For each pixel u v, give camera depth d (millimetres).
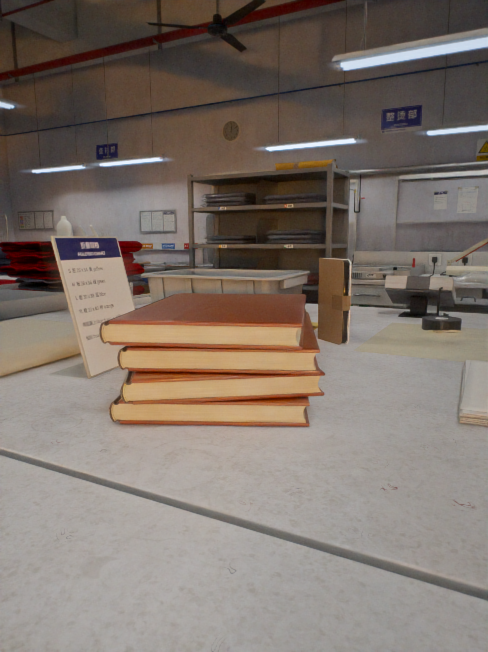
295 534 352
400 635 260
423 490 409
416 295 1320
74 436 526
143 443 507
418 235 6181
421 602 283
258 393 552
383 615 274
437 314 1218
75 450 491
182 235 7825
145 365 556
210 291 919
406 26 5884
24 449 494
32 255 1600
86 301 758
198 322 534
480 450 486
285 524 362
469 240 5921
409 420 567
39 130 8818
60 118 8636
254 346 529
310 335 606
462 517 369
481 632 262
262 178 3814
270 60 6722
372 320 1263
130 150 8042
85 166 7732
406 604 282
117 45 6876
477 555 325
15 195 9464
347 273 952
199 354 548
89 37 7340
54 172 8900
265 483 423
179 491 410
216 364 548
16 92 9034
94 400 645
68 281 731
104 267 813
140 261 8297
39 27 7039
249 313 588
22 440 517
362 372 772
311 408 609
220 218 4364
